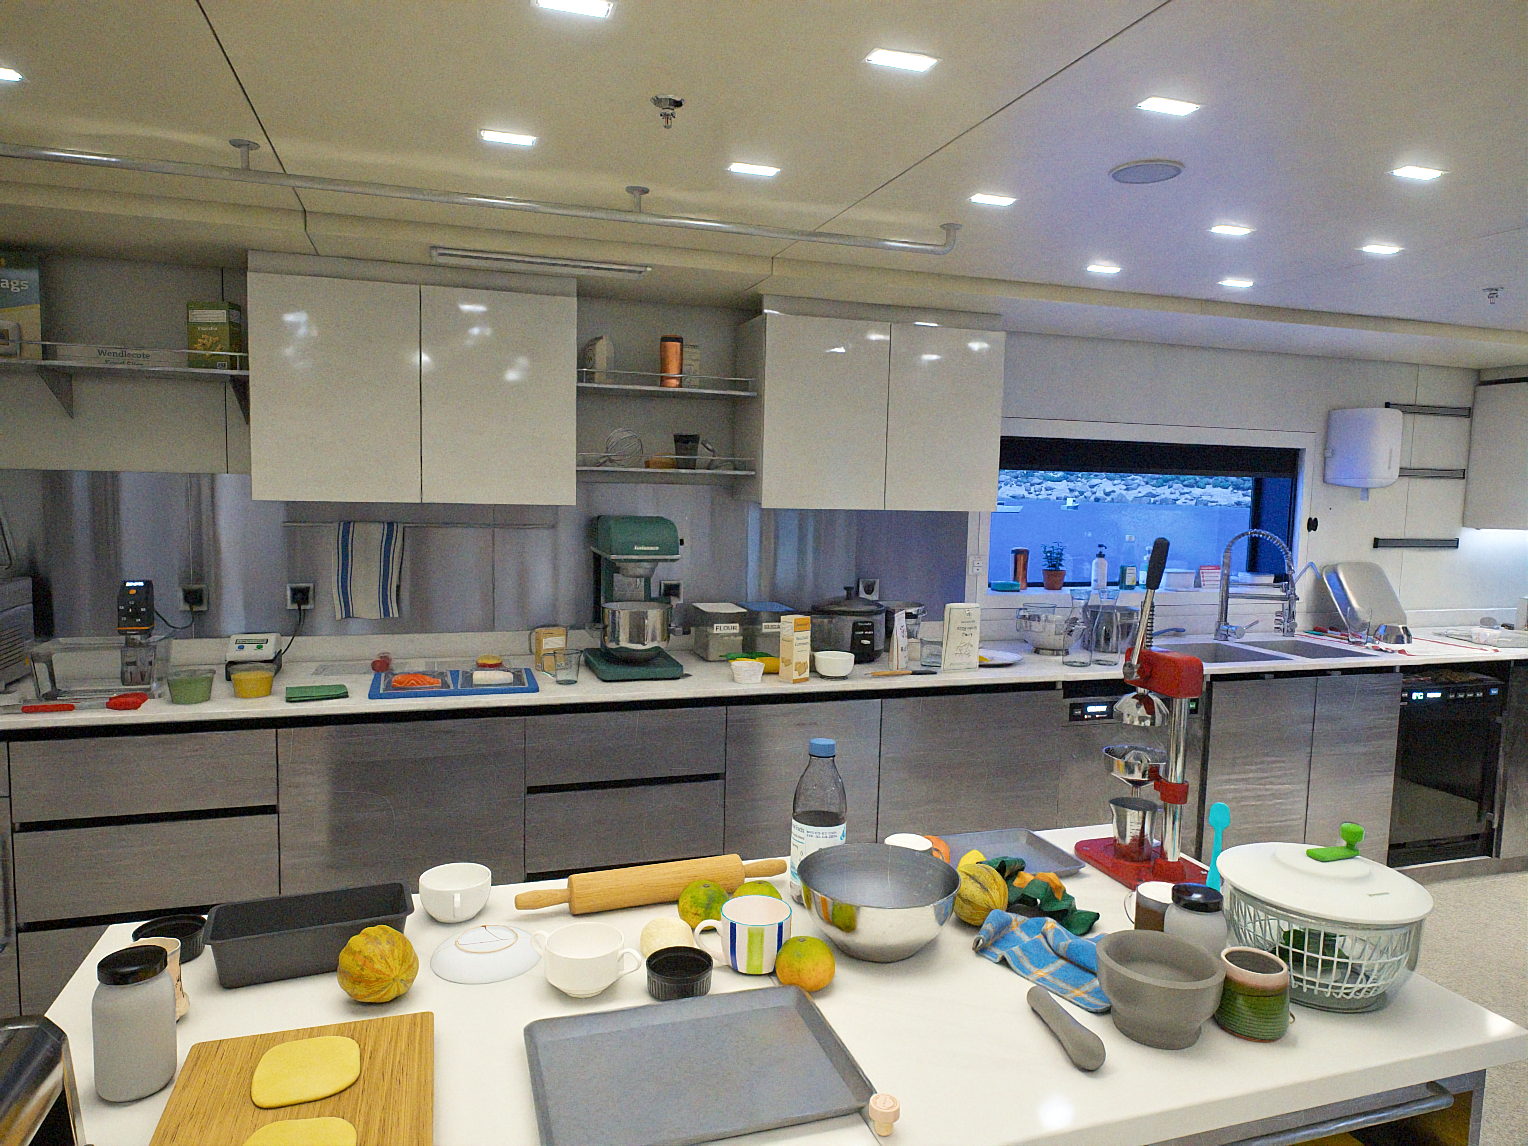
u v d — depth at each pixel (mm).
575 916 1526
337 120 1841
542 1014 1246
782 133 1851
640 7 1369
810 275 2923
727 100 1697
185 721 2468
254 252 2723
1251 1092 1125
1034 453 3955
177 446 2981
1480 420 4575
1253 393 4209
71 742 2385
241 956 1280
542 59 1548
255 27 1461
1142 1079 1140
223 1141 953
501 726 2699
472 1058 1149
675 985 1268
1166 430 4088
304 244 2642
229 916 1367
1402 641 4049
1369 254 2669
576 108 1751
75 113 1838
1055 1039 1218
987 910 1483
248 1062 1080
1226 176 2039
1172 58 1489
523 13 1396
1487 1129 2398
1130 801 1829
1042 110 1707
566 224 2561
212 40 1509
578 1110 1058
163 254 2811
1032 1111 1077
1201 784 3501
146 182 2275
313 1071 1055
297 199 2387
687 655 3412
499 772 2709
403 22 1433
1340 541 4438
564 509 3353
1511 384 4442
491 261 2754
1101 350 3955
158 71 1633
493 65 1576
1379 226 2389
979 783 3190
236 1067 1071
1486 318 3574
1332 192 2130
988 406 3440
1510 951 3345
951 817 3169
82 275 2865
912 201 2275
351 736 2582
